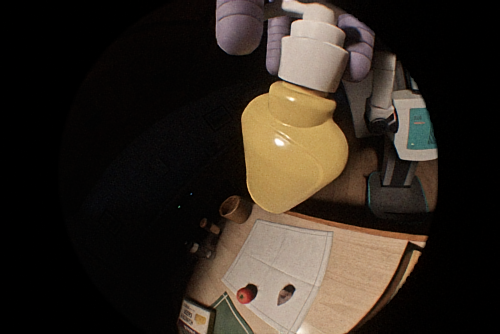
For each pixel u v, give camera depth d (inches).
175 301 10.78
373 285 2.94
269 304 7.17
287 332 3.56
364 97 28.91
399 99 4.61
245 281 11.09
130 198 64.07
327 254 8.61
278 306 6.57
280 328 4.21
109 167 51.20
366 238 6.69
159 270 61.48
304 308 5.20
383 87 4.93
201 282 13.54
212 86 95.30
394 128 7.40
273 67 2.00
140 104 51.80
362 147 42.90
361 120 37.80
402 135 6.79
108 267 25.97
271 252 13.10
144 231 56.68
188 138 97.72
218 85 101.92
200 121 103.96
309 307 5.05
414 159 5.98
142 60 23.55
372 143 38.71
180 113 90.33
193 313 7.41
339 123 74.85
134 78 29.30
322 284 6.38
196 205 79.44
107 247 38.25
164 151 84.24
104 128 34.03
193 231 76.67
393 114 6.71
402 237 3.43
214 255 17.55
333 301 4.30
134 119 52.13
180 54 38.19
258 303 7.74
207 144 96.67
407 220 8.39
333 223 10.87
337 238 9.19
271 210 4.90
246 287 10.25
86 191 32.22
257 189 3.84
